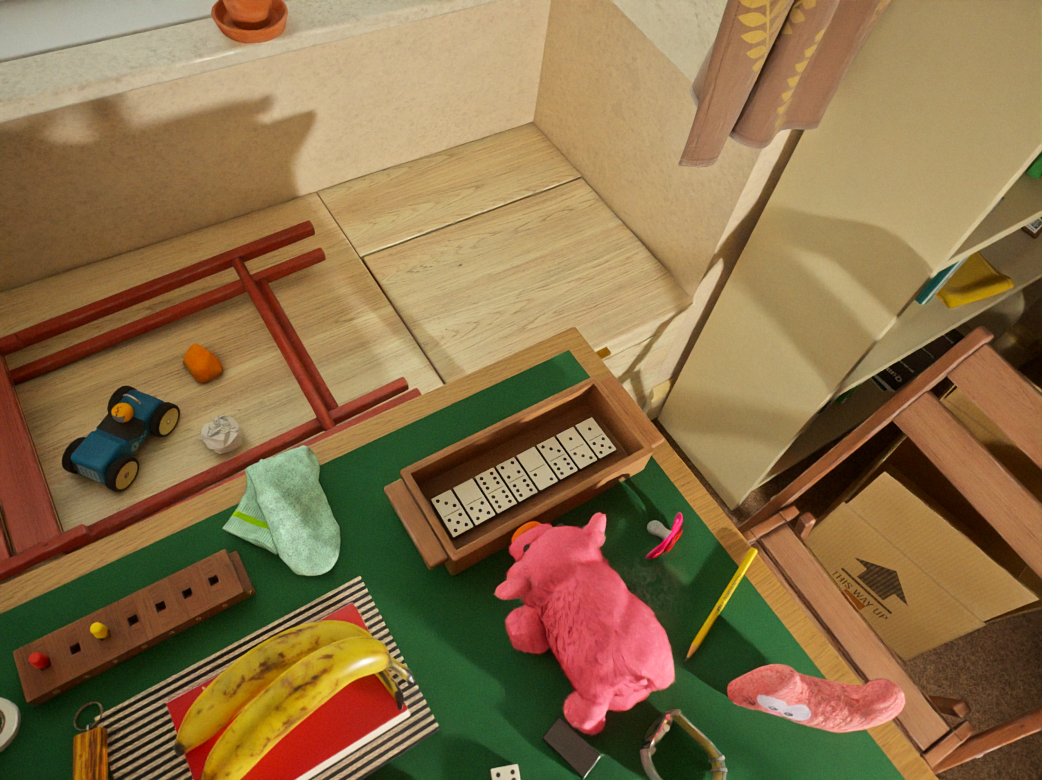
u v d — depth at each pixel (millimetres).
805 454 1648
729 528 823
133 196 1222
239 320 1236
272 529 748
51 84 911
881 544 1368
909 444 1678
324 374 1196
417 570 760
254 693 635
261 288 1226
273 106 1236
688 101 1186
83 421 1107
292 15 1041
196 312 1236
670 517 822
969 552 1212
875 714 629
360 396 1127
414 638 723
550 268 1372
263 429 1131
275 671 641
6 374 1068
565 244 1410
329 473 809
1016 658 1525
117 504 1043
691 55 998
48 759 637
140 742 647
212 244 1320
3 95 892
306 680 607
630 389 1545
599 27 1297
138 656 689
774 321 1285
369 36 1234
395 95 1354
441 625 732
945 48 864
